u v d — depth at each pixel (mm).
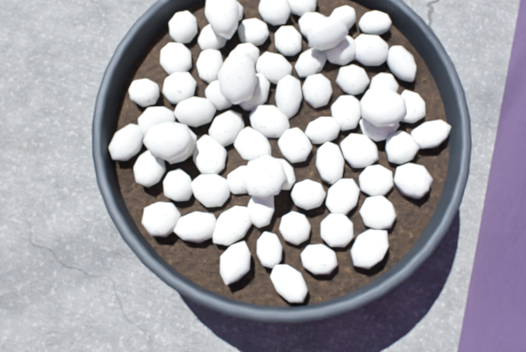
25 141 658
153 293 610
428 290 618
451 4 724
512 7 725
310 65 538
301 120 534
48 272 614
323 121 517
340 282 499
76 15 708
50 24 703
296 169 524
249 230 505
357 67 535
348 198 500
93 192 641
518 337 471
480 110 682
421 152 534
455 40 709
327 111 540
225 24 514
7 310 602
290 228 490
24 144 656
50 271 615
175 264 502
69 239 625
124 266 618
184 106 516
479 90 690
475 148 667
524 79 630
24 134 660
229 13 515
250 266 503
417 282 620
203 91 543
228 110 539
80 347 592
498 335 510
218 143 517
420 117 531
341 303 467
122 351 592
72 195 640
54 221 631
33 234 626
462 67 698
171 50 538
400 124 542
